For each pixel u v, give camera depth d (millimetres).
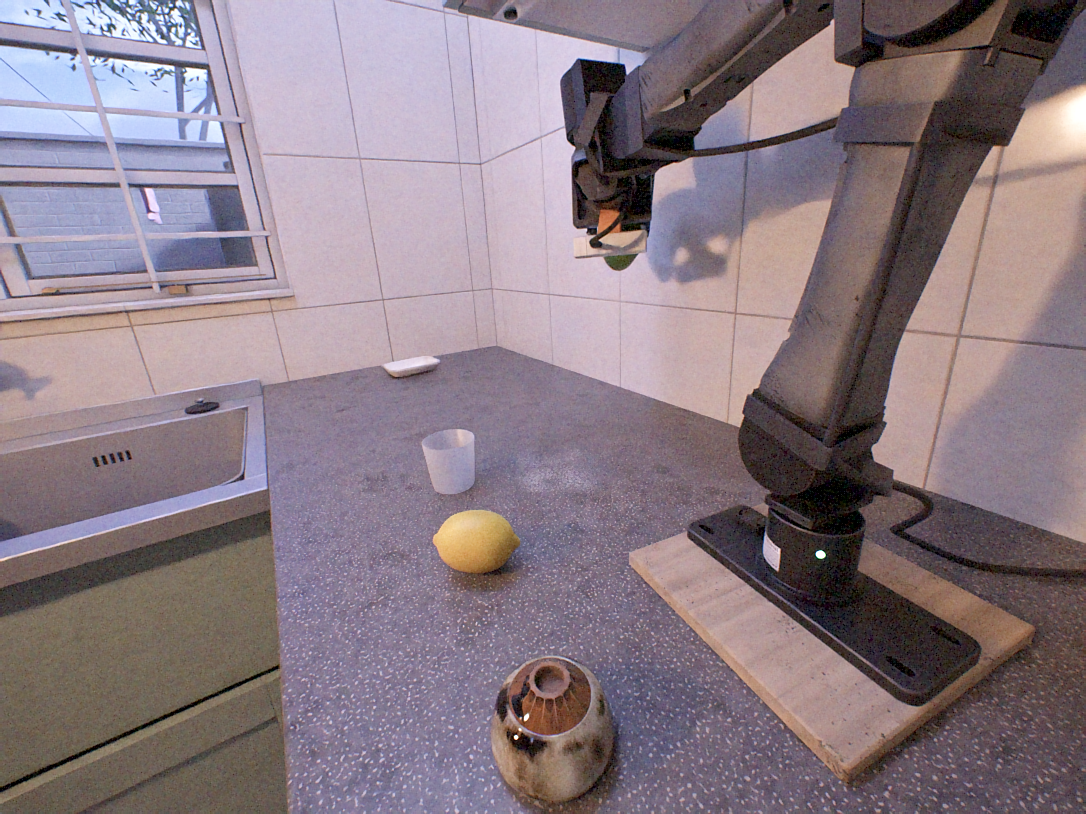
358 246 1101
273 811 753
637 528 449
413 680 302
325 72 986
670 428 683
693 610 329
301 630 348
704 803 227
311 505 526
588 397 844
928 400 472
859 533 302
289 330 1066
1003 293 408
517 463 600
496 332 1349
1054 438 399
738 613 324
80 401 902
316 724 277
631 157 424
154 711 633
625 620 340
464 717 276
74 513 861
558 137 905
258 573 663
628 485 529
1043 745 244
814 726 247
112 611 580
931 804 222
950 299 440
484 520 386
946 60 195
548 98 906
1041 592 344
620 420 725
